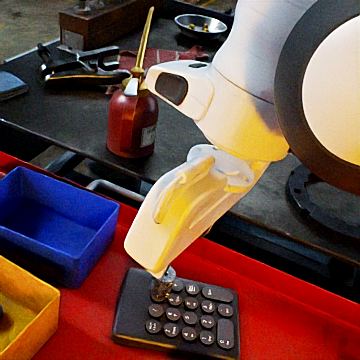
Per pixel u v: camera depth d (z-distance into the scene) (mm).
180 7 1275
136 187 1398
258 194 641
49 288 395
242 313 474
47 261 448
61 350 410
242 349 439
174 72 325
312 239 577
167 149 704
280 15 259
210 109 310
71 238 521
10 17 3876
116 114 628
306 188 672
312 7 190
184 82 321
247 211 605
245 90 287
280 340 454
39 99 776
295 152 214
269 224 589
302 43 185
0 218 524
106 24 1008
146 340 415
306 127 185
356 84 164
